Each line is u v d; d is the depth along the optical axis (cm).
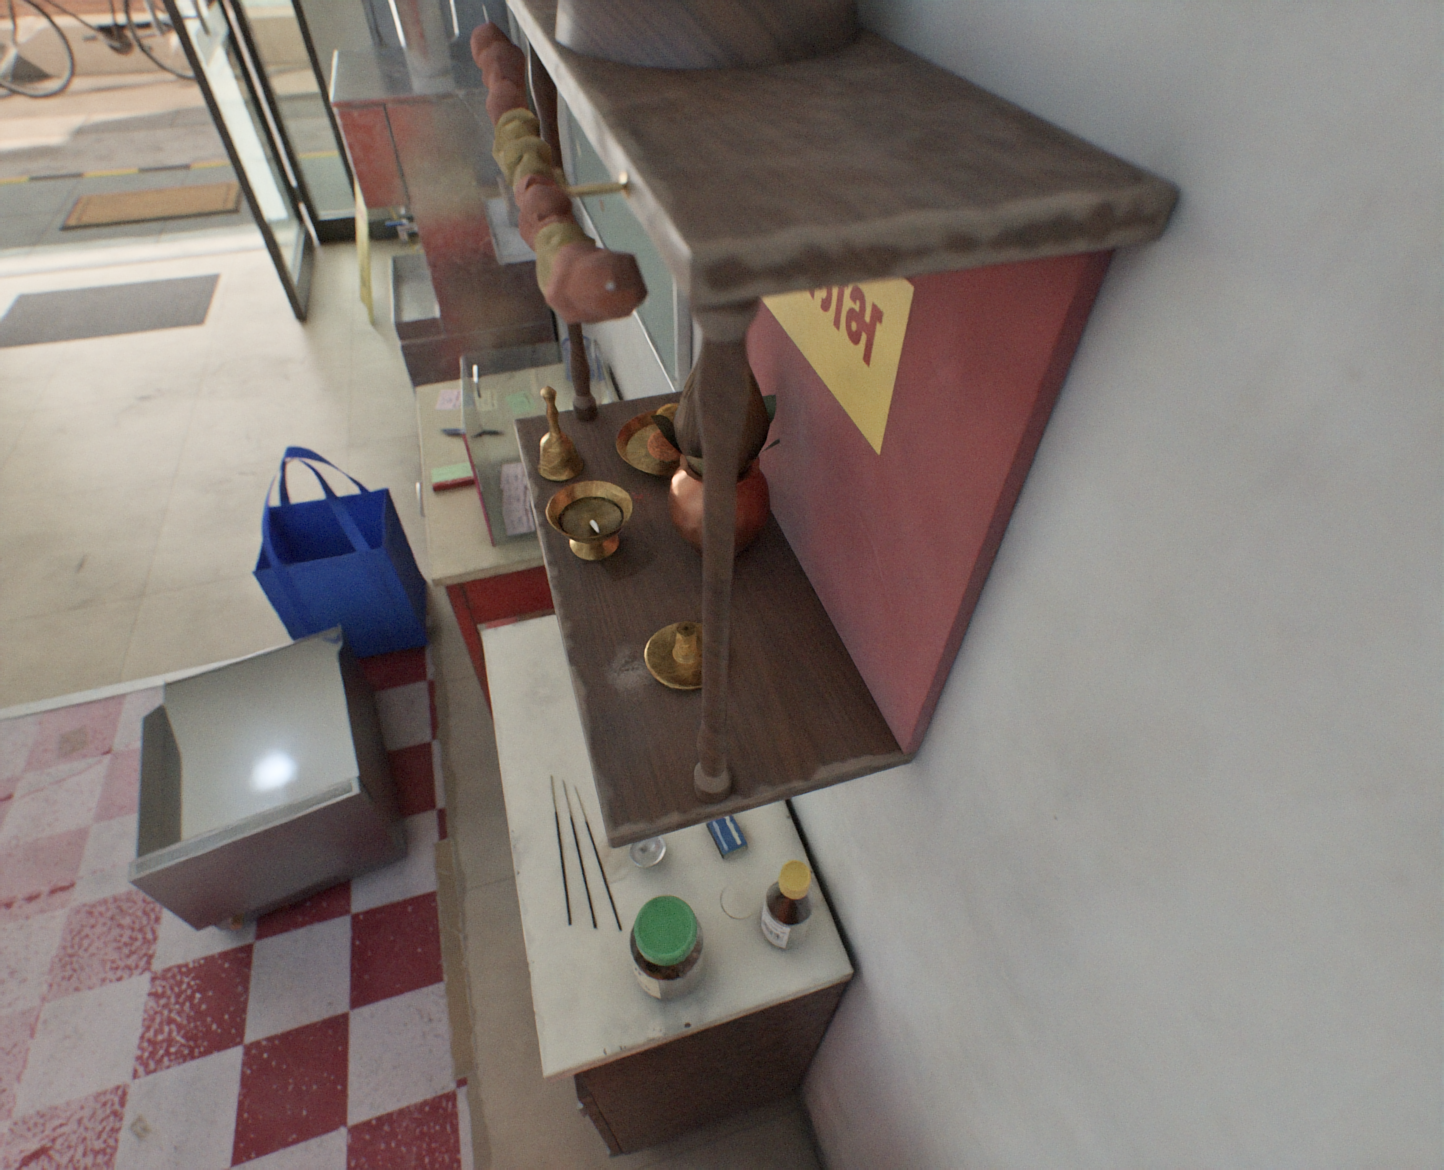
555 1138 139.9
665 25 37.9
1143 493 32.6
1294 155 24.0
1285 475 26.4
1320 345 24.4
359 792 146.6
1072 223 27.2
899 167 29.1
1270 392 26.3
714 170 28.8
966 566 44.8
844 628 65.7
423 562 242.2
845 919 88.4
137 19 627.6
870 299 49.0
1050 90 32.9
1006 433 38.5
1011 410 37.8
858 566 60.1
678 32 37.9
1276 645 28.1
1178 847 34.9
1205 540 30.0
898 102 34.8
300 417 296.6
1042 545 39.8
